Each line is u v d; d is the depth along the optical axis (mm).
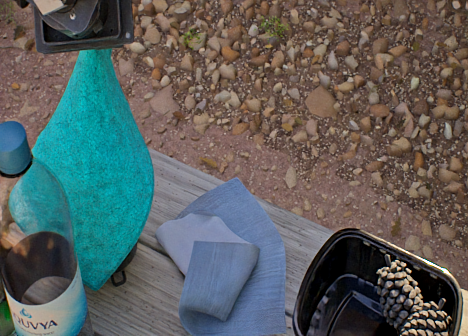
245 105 2457
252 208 1244
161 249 1212
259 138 2369
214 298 1110
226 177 2301
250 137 2383
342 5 2683
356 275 1171
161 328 1139
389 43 2591
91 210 1071
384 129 2395
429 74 2513
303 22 2655
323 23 2643
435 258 2143
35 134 2401
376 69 2505
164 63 2553
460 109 2431
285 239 1214
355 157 2338
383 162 2333
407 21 2637
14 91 2496
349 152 2338
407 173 2313
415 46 2545
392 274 1085
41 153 1067
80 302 994
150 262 1198
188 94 2464
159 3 2687
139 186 1085
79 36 928
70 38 963
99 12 911
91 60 1022
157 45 2614
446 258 2142
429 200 2255
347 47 2563
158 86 2495
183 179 1279
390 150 2339
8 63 2560
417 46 2544
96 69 1026
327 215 2224
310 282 1097
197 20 2659
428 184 2256
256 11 2681
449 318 1067
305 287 1089
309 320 1134
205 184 1272
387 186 2274
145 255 1205
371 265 1148
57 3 829
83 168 1045
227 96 2463
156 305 1159
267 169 2308
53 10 836
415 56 2555
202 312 1119
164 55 2590
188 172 1286
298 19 2650
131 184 1075
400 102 2457
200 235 1212
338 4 2690
